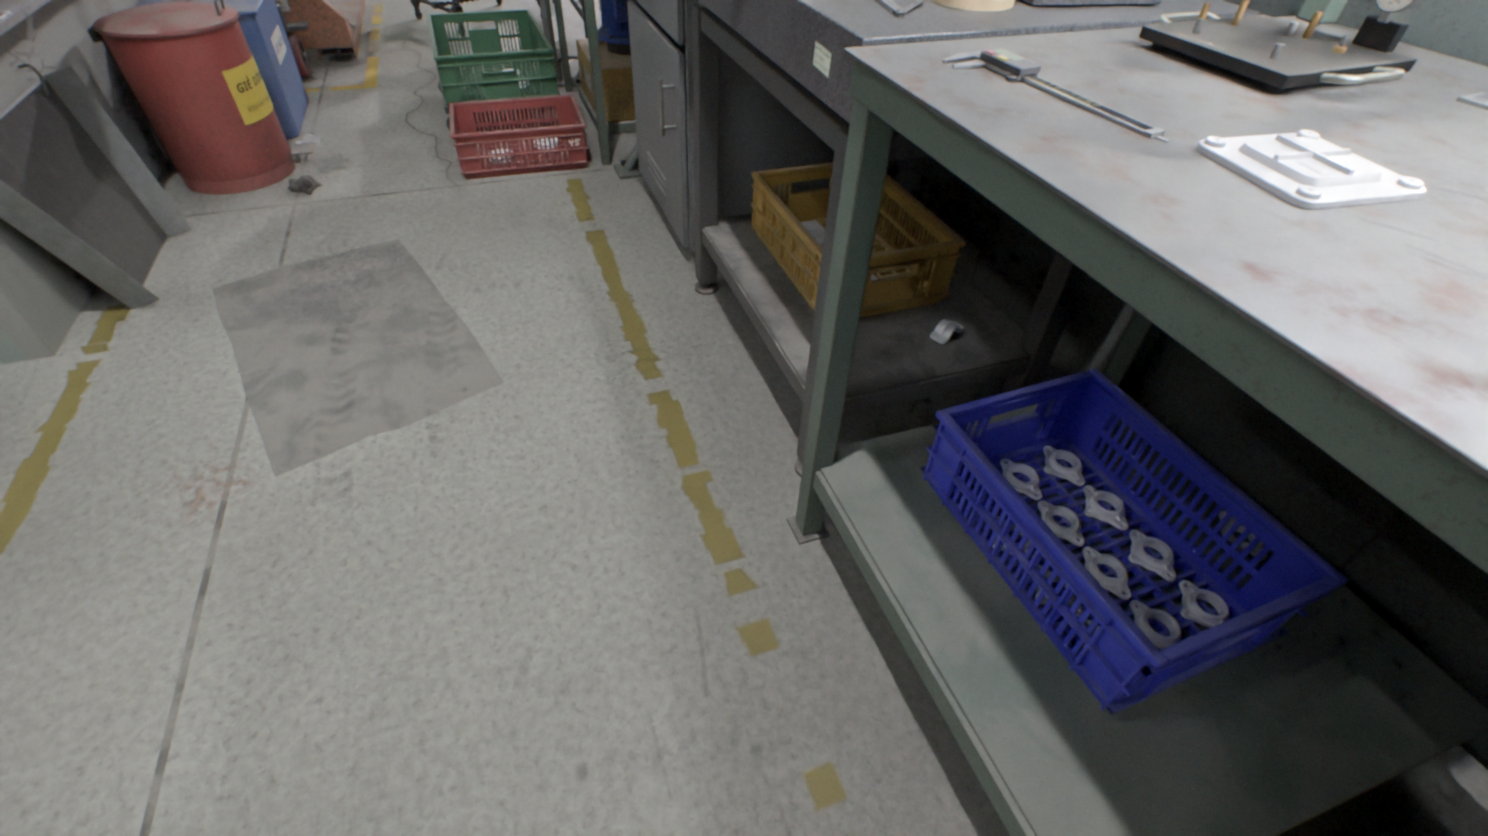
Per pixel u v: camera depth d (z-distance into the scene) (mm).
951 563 1058
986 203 1713
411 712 1057
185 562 1238
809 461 1197
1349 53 741
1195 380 1270
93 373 1603
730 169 1870
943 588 1025
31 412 1503
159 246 1998
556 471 1428
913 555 1067
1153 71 744
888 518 1118
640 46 1990
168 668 1095
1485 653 941
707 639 1162
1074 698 907
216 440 1460
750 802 980
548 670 1113
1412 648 978
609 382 1641
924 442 1250
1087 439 1203
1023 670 934
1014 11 922
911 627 980
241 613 1169
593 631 1166
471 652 1131
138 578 1211
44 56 1861
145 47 1962
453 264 2002
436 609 1187
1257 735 880
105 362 1633
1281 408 408
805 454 1209
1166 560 1036
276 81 2486
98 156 1896
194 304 1815
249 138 2219
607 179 2451
